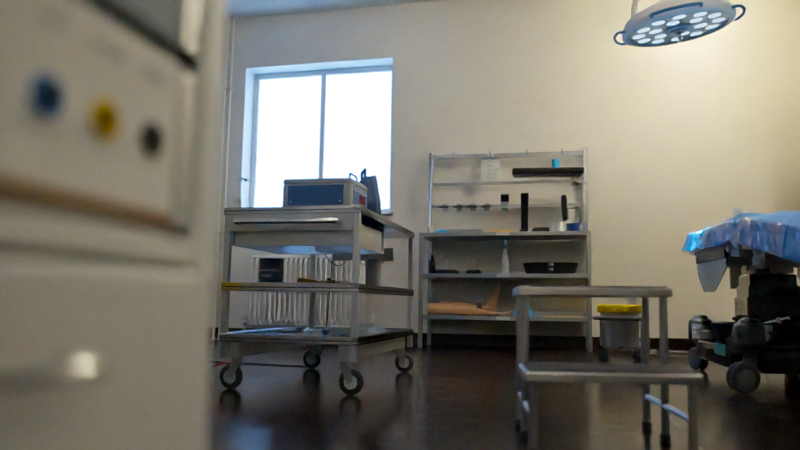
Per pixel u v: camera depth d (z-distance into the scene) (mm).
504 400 2483
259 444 1650
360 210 2599
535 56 5760
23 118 379
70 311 391
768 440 1752
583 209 5531
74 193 418
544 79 5721
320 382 2960
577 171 5344
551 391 2756
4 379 295
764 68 5333
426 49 5984
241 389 2673
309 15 6277
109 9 465
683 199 5365
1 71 363
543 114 5690
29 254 448
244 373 3266
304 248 2813
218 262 6203
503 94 5785
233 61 6401
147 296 467
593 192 5528
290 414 2103
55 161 404
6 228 360
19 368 308
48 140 398
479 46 5879
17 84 374
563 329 5461
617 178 5497
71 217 448
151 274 472
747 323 2712
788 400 2509
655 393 2712
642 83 5536
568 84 5671
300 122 6386
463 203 5758
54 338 378
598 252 5467
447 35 5955
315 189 2671
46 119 397
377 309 5822
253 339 2635
